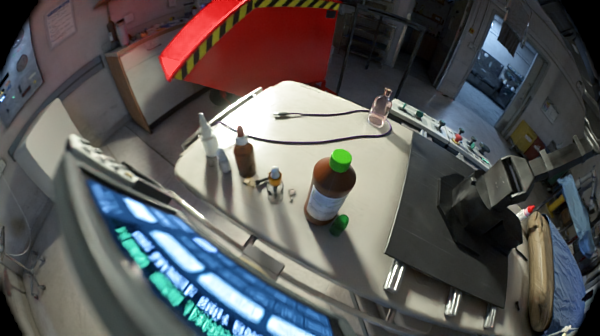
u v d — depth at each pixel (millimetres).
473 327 200
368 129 490
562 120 1052
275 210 329
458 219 307
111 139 1437
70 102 794
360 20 2766
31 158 339
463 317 217
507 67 3181
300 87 587
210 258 164
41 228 653
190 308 72
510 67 3051
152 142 1447
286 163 392
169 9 1234
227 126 439
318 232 313
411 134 507
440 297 248
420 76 3260
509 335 155
